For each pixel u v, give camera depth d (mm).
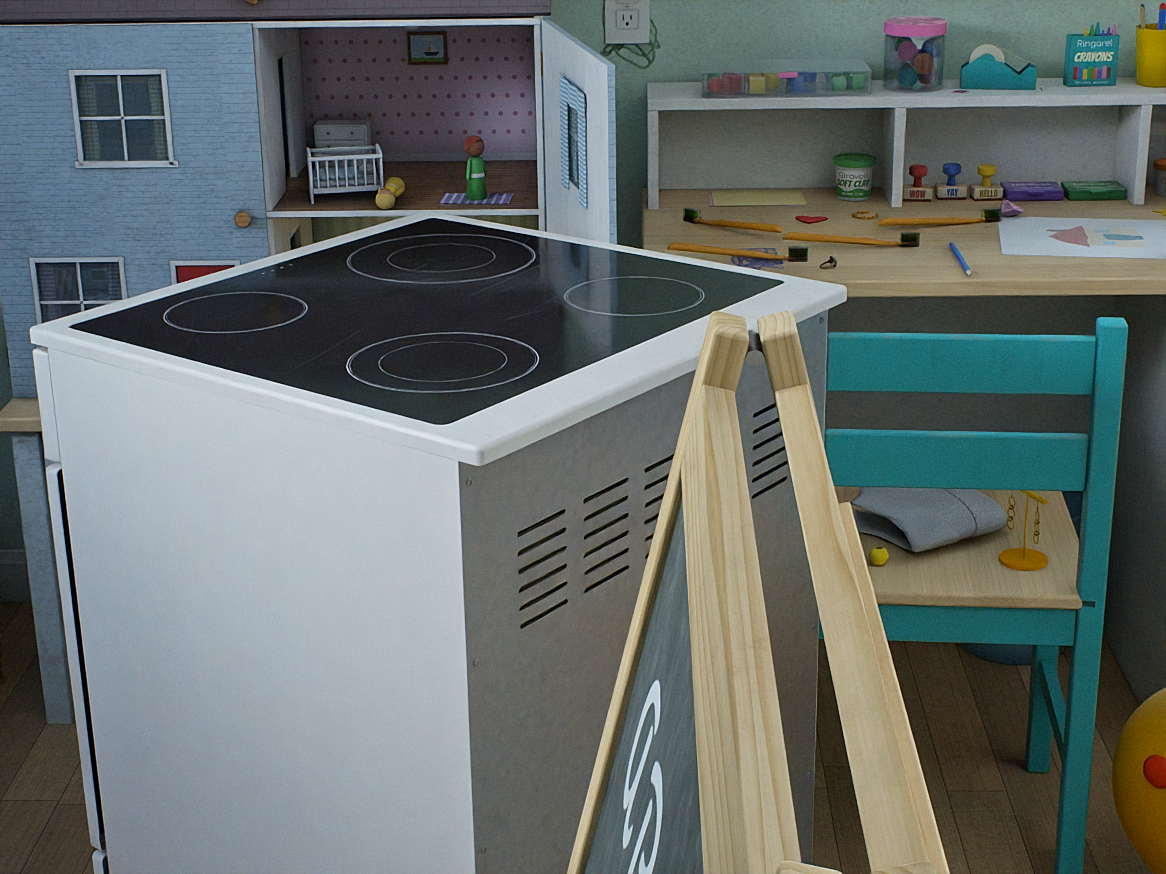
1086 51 2885
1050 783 2724
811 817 2279
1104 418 2239
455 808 1751
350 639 1774
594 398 1719
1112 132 2992
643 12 2977
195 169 2695
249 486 1802
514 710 1759
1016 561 2404
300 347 1871
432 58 2960
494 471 1664
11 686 3052
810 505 873
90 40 2637
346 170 2752
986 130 2996
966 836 2599
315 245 2234
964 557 2431
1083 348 2222
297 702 1850
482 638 1698
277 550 1803
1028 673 3036
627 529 1846
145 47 2639
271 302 2019
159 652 1968
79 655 2064
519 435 1641
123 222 2724
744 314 1948
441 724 1730
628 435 1816
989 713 2917
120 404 1889
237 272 2130
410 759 1770
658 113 3001
